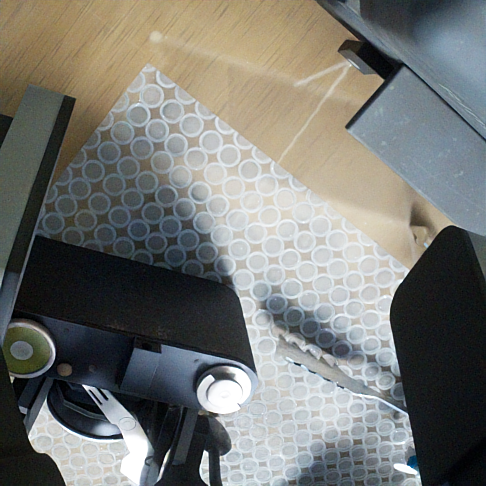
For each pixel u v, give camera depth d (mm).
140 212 340
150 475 320
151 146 328
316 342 374
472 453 93
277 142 331
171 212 341
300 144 332
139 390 286
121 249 347
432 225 352
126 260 337
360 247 355
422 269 119
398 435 402
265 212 344
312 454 403
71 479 400
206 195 339
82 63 311
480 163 270
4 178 80
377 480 414
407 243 355
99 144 326
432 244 118
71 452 392
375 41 254
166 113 323
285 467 405
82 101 318
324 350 376
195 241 348
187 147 329
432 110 261
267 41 313
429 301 114
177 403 302
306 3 307
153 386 296
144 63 313
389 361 381
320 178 339
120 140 326
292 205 344
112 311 295
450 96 206
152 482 322
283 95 323
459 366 101
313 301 364
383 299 367
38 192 81
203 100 321
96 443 391
